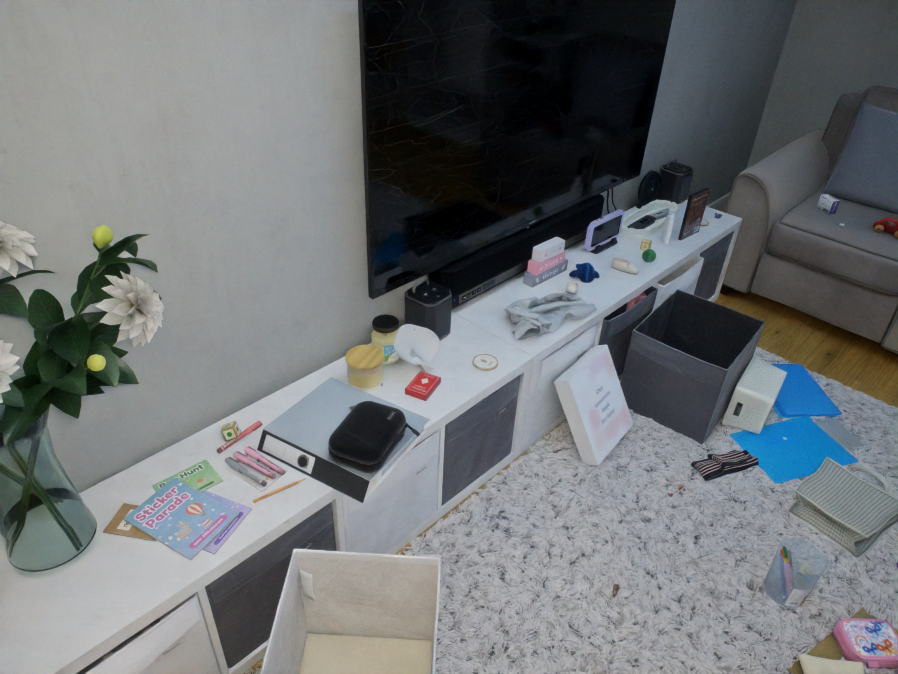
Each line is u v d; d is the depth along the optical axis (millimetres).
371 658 1601
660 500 2053
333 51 1518
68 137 1194
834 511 1969
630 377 2334
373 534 1737
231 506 1470
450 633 1663
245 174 1487
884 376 2641
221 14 1299
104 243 1136
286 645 1433
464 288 2126
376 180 1687
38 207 1207
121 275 1197
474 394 1826
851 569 1863
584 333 2176
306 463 1556
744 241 2919
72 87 1165
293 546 1504
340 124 1618
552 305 2155
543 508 2000
